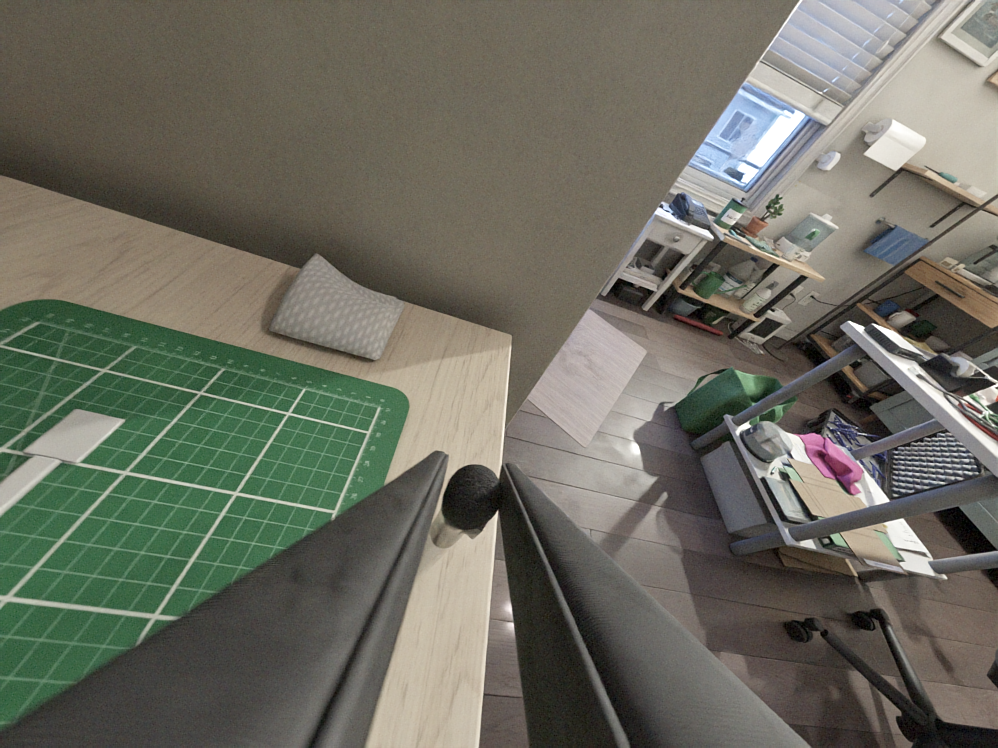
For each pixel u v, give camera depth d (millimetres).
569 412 1285
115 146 253
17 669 110
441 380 255
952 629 1202
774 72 1481
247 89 219
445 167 244
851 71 1472
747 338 2308
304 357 229
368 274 320
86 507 141
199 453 168
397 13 187
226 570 143
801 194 1841
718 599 981
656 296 2026
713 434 1301
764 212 1911
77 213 246
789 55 1454
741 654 898
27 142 257
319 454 187
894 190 1787
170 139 246
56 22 202
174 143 248
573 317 337
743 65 190
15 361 168
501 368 286
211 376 196
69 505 140
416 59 200
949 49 1389
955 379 791
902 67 1428
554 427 1212
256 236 300
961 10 1309
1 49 215
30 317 184
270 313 244
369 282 327
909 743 889
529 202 257
